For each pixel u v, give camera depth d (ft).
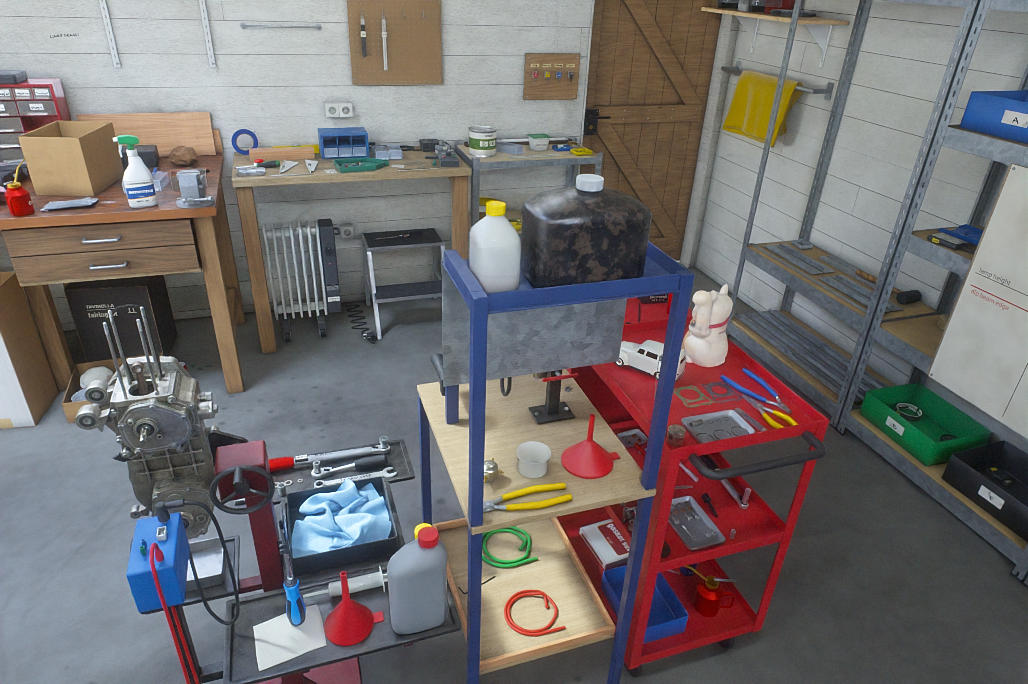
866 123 10.503
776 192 12.608
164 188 9.373
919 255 8.427
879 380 10.580
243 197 10.075
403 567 4.282
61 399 9.968
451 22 11.340
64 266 8.604
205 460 4.780
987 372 7.673
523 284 4.088
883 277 8.972
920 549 8.085
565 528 7.521
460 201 11.208
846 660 6.726
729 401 5.632
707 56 13.480
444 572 4.419
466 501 4.693
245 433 9.458
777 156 12.466
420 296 11.908
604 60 12.840
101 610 6.855
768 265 11.121
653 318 6.982
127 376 4.213
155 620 6.781
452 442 5.258
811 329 12.058
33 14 9.525
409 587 4.338
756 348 11.679
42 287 9.392
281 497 5.661
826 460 9.496
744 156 13.348
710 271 14.912
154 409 4.082
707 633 6.409
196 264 9.120
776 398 5.664
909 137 9.821
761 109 12.048
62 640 6.543
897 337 8.906
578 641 5.633
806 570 7.722
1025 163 7.096
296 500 5.503
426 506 6.526
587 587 6.143
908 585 7.595
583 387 6.845
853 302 9.780
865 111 10.494
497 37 11.694
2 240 10.724
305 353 11.409
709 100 13.858
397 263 13.076
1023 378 7.296
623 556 7.091
